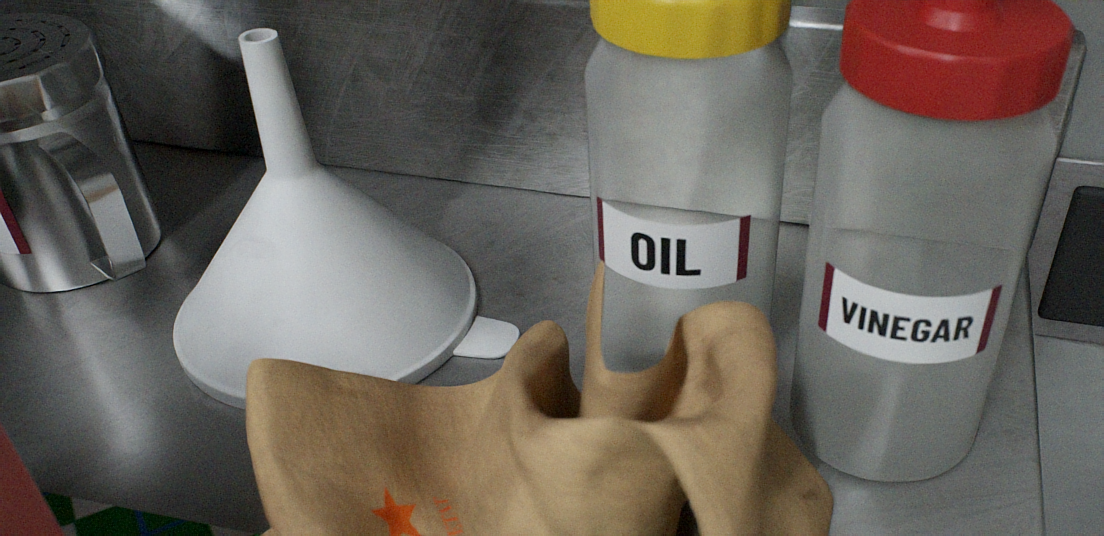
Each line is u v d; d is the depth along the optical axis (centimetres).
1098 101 42.4
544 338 33.7
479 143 48.3
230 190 49.8
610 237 34.1
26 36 40.9
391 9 45.0
